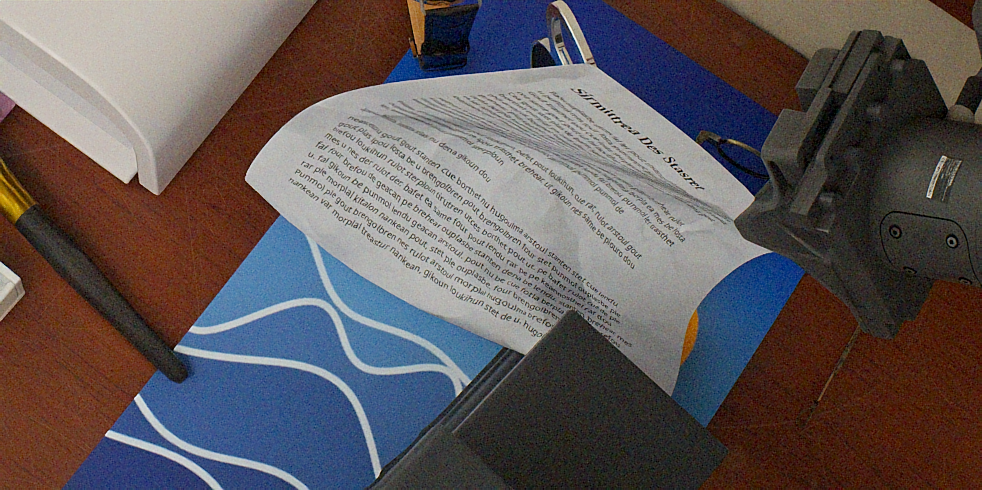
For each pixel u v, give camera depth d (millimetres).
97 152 911
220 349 872
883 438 849
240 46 882
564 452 732
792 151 647
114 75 840
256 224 902
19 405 864
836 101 660
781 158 652
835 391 860
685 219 861
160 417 858
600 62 934
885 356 867
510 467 730
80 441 856
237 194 909
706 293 878
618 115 733
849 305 683
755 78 932
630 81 929
